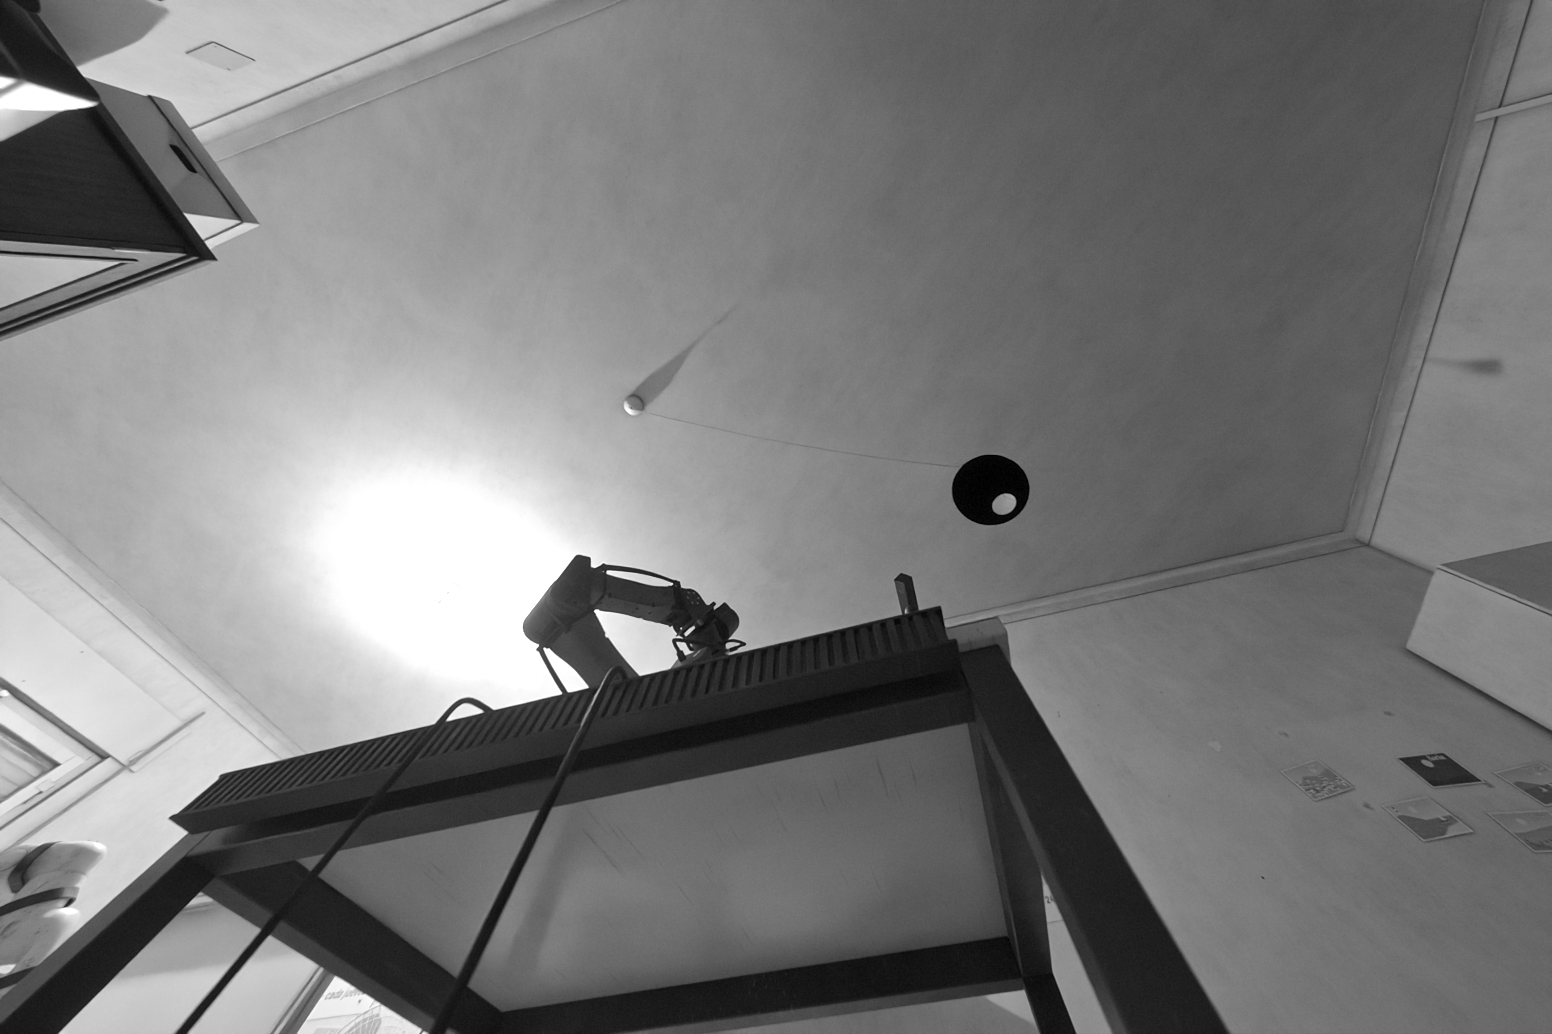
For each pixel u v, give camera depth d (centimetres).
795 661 37.2
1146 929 20.7
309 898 50.1
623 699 39.4
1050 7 149.7
